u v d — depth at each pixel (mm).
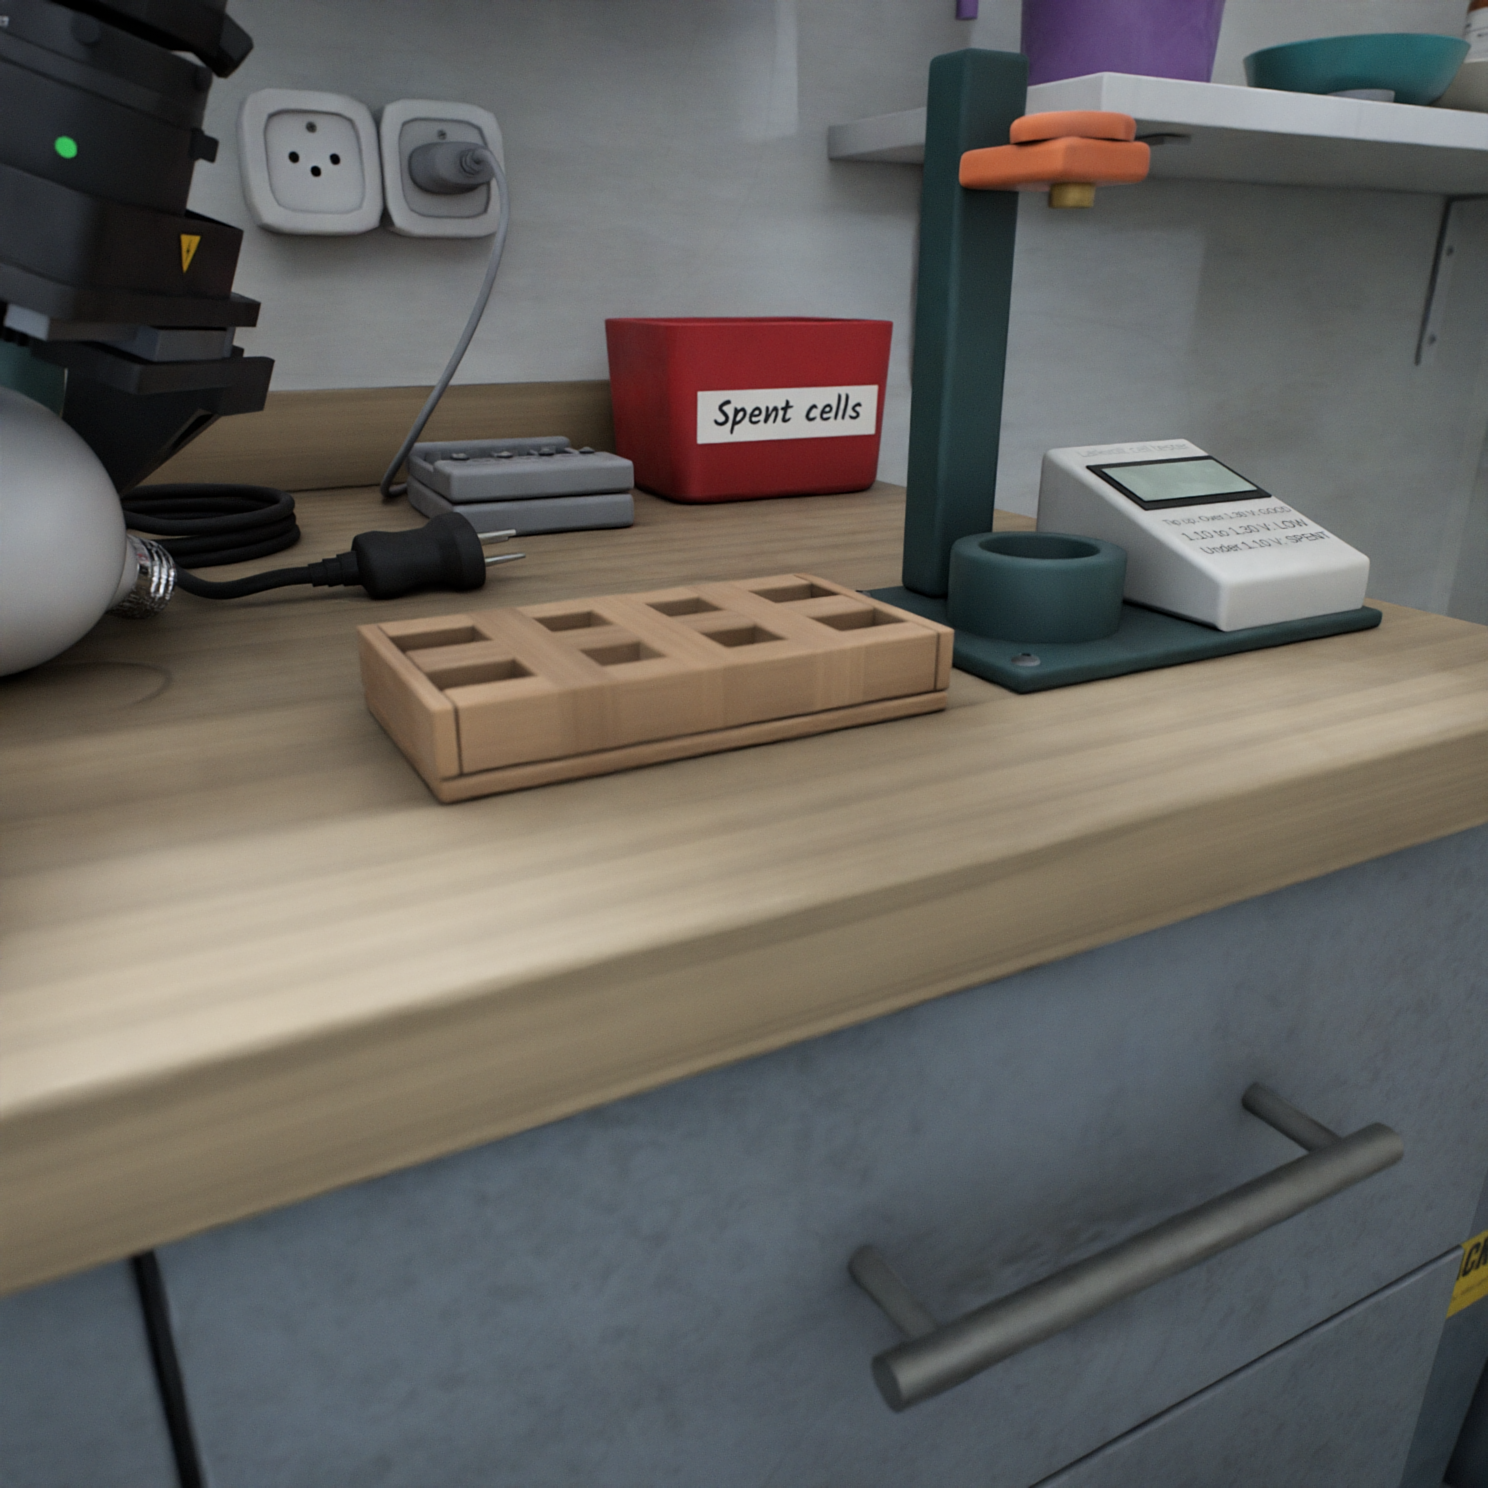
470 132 607
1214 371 932
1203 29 621
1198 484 404
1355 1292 402
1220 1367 373
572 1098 206
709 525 548
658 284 702
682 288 710
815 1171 259
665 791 261
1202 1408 376
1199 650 350
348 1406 219
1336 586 379
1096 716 308
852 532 534
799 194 726
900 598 398
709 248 710
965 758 280
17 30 258
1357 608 388
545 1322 236
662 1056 212
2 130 264
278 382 623
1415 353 1037
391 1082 188
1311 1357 402
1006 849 238
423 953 198
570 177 660
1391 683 334
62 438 314
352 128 582
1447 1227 420
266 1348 207
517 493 513
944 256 362
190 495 540
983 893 238
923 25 729
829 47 706
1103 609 350
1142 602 385
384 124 585
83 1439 196
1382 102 617
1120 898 258
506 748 255
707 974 211
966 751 284
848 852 234
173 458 597
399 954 197
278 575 407
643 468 623
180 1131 174
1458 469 1117
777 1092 246
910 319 790
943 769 274
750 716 282
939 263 365
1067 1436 343
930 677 304
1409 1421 459
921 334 378
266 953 197
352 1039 182
